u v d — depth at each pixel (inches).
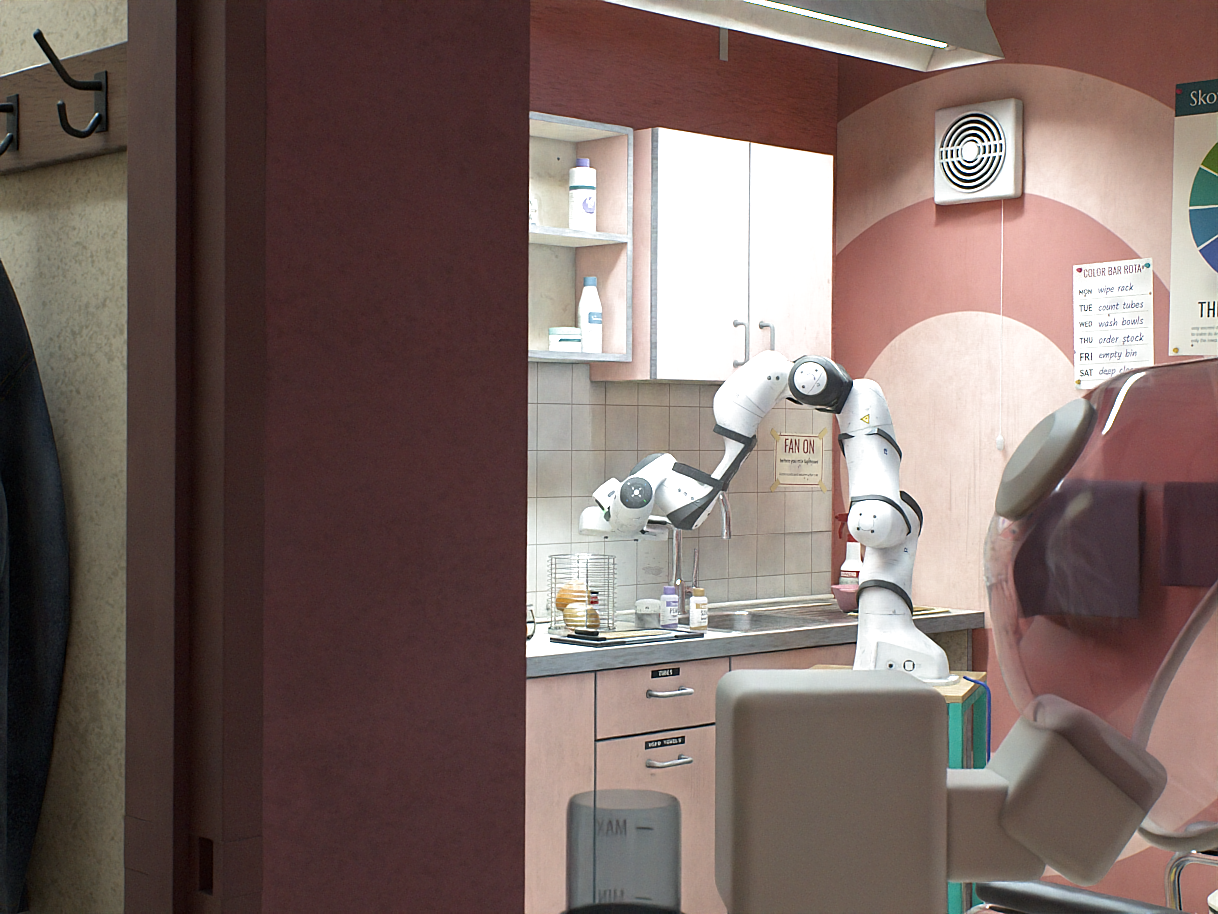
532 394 172.07
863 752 51.25
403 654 59.36
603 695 152.86
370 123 58.24
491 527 61.75
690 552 186.43
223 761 54.51
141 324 57.69
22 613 76.64
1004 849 52.30
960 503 190.13
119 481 72.70
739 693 51.60
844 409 157.55
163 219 55.77
